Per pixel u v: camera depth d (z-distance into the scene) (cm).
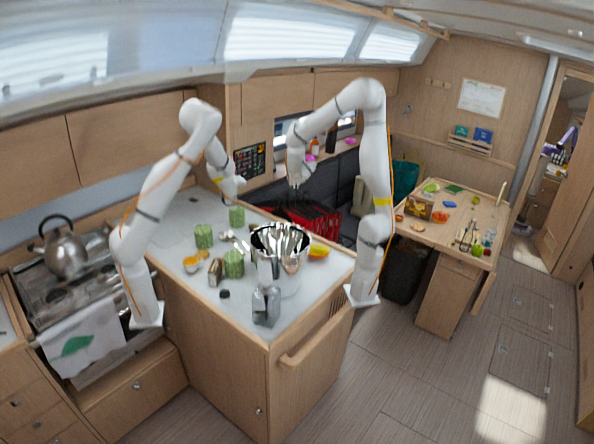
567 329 221.1
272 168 202.3
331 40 162.1
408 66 292.4
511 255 310.4
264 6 115.2
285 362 101.1
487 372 190.3
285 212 163.4
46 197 115.1
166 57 102.9
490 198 251.9
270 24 125.0
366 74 248.6
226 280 122.9
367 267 107.5
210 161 105.2
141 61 96.4
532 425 155.0
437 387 181.9
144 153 147.9
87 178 128.2
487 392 177.3
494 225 212.8
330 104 97.5
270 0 114.4
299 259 106.1
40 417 96.7
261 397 115.1
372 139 95.0
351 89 90.1
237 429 154.9
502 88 248.2
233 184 126.2
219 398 149.5
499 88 249.9
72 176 121.9
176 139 160.1
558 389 174.6
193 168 187.7
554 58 203.4
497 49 236.7
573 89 354.3
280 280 109.9
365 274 109.2
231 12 106.9
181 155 82.9
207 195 181.7
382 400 174.6
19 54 63.8
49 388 98.0
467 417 163.5
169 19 91.6
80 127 117.1
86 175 127.3
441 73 276.4
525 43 177.0
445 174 315.9
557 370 187.8
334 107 96.3
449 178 314.9
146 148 147.7
